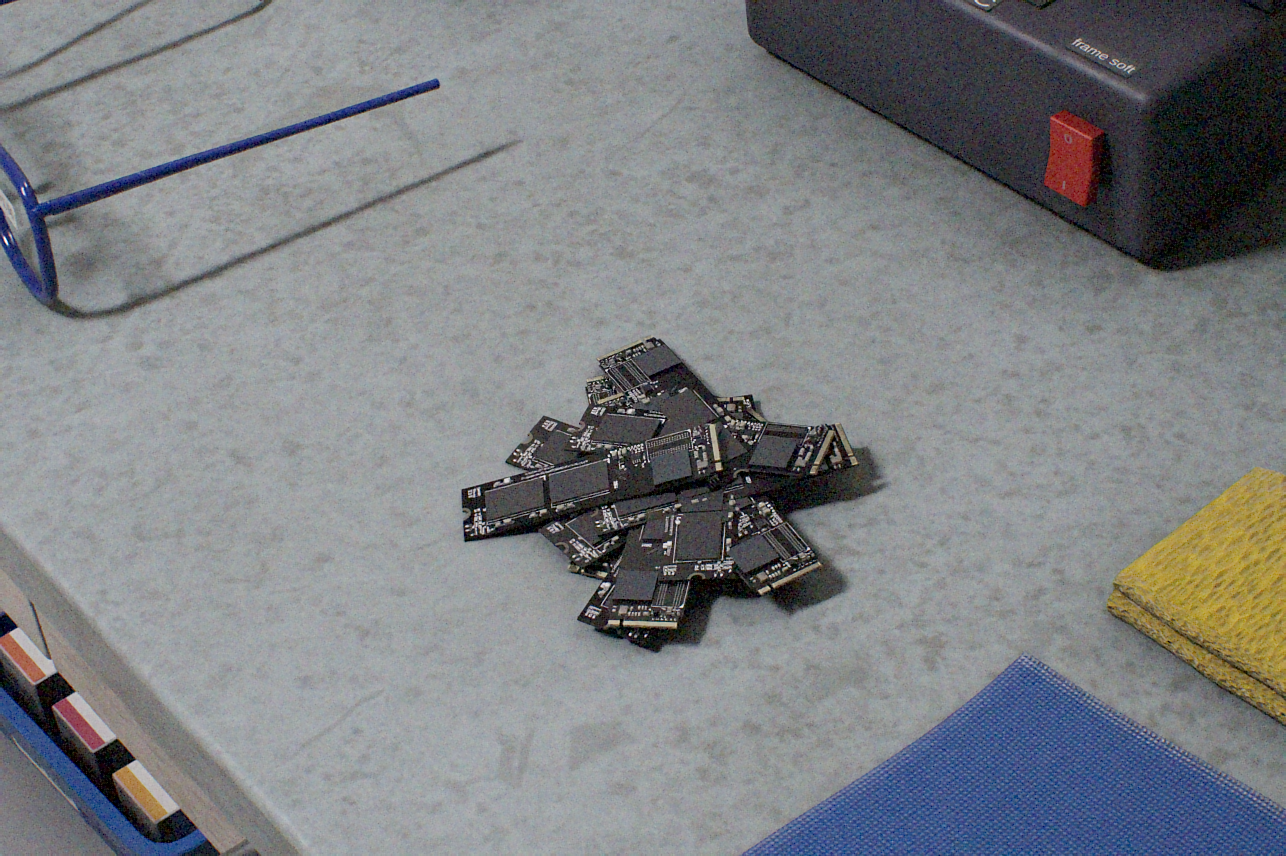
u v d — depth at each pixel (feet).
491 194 3.172
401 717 2.595
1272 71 2.935
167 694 2.645
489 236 3.116
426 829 2.493
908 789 2.472
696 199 3.132
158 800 4.792
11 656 5.078
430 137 3.263
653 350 2.914
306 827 2.507
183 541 2.795
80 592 2.755
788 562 2.646
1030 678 2.556
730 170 3.166
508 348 2.971
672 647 2.630
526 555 2.738
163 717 2.669
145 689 2.674
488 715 2.587
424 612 2.693
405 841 2.485
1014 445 2.793
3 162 3.013
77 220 3.205
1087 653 2.579
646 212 3.123
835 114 3.227
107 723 3.339
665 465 2.750
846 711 2.552
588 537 2.721
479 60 3.371
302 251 3.125
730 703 2.572
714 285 3.018
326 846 2.489
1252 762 2.467
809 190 3.127
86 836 4.942
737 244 3.067
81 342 3.041
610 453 2.789
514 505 2.769
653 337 2.939
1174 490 2.726
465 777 2.534
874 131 3.197
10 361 3.028
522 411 2.895
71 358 3.022
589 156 3.209
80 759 4.991
